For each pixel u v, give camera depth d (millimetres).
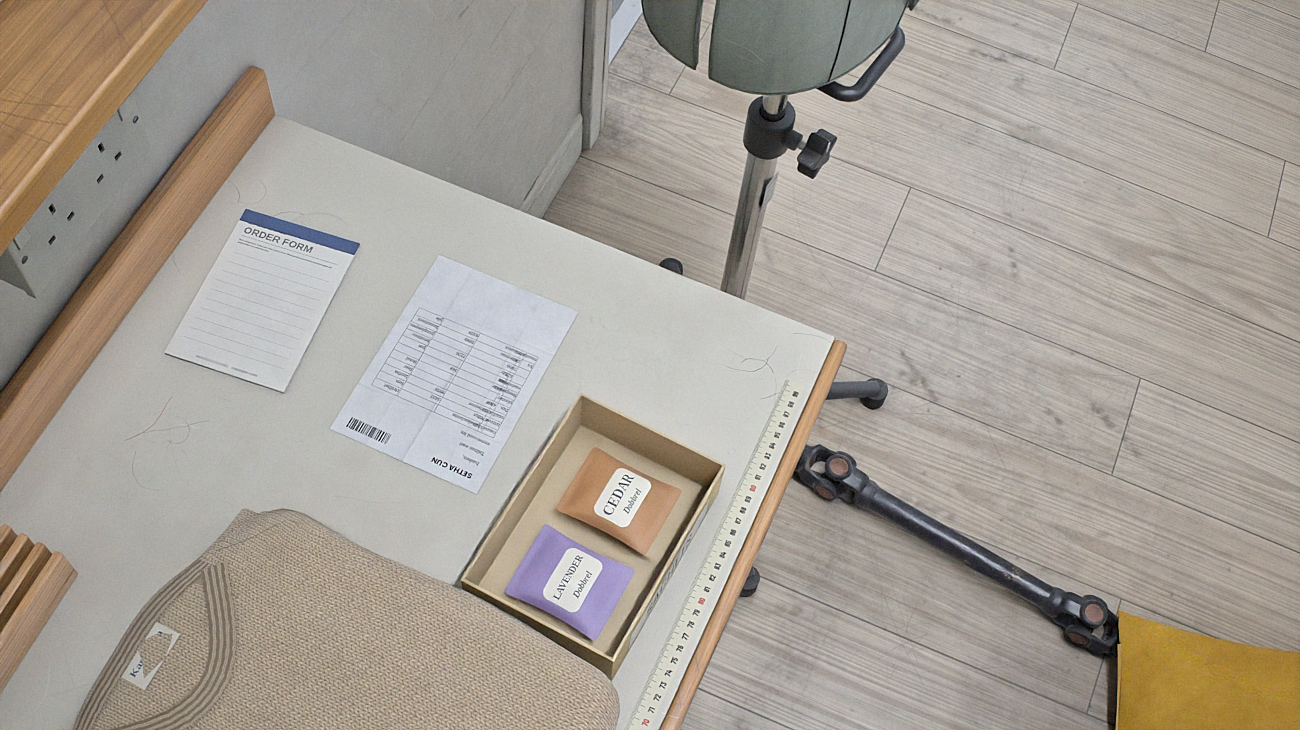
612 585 1004
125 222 1089
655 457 1065
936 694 1877
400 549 1029
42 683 963
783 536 1981
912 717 1860
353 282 1140
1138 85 2435
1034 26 2491
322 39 1286
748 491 1066
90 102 591
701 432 1089
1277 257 2267
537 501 1051
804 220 2251
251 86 1160
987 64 2438
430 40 1530
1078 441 2078
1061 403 2109
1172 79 2448
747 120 1456
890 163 2317
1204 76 2457
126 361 1094
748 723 1846
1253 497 2046
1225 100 2431
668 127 2330
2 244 569
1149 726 1775
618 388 1104
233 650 922
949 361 2135
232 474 1051
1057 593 1900
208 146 1130
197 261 1143
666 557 1034
